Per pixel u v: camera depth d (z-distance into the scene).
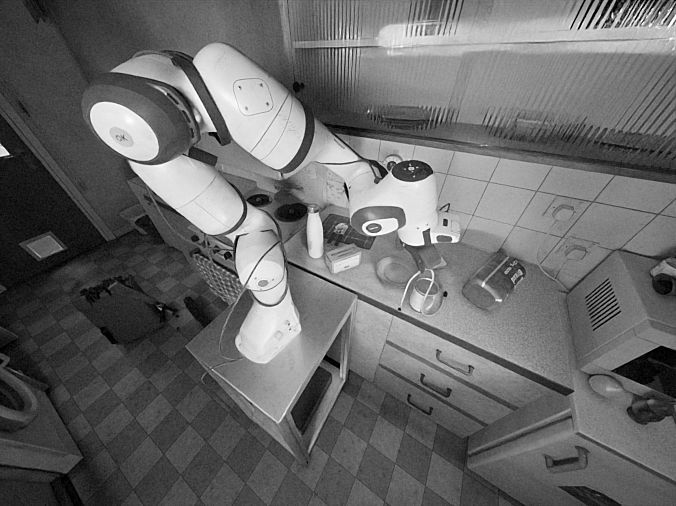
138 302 1.560
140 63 0.280
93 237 2.492
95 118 0.255
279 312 0.683
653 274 0.659
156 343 1.679
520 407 0.892
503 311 0.808
